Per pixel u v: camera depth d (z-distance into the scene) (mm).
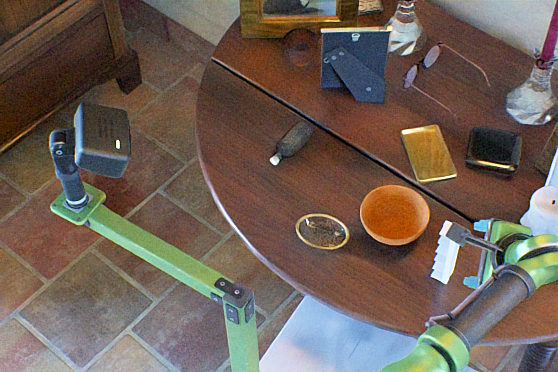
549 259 1182
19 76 2482
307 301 1779
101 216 1344
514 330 1549
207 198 2631
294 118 1846
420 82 1895
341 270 1629
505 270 1187
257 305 2416
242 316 1265
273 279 2462
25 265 2515
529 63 1918
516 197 1713
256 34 1975
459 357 1100
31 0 2389
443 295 1593
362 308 1582
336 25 1960
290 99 1878
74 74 2648
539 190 1632
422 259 1638
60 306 2432
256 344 1373
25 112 2574
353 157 1782
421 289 1601
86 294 2452
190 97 2869
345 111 1854
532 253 1195
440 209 1702
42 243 2555
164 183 2670
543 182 1732
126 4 3047
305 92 1888
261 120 1846
